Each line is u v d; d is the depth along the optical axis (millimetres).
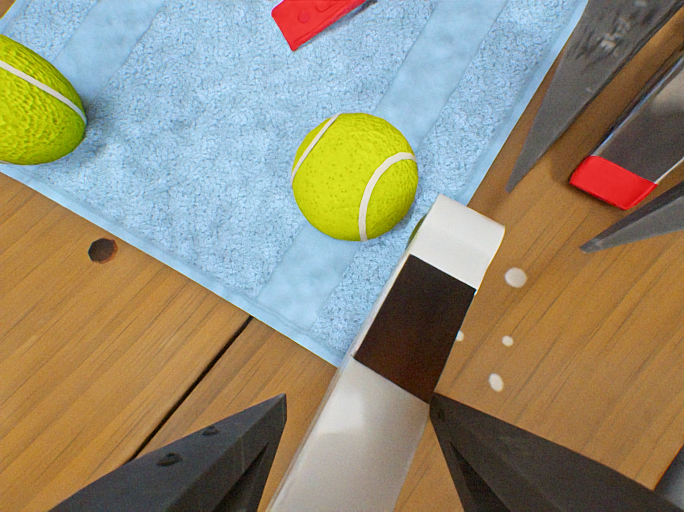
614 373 201
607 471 80
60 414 228
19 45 220
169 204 244
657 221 110
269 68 259
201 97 258
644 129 194
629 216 124
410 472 201
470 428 100
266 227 234
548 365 204
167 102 260
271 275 227
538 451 87
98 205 249
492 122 232
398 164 172
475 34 246
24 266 250
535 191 225
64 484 220
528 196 225
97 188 252
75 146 246
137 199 247
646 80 232
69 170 256
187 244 237
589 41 105
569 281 212
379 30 254
